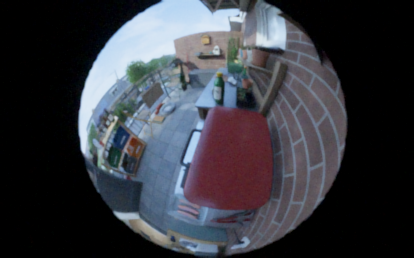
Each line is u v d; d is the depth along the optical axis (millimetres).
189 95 2157
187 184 159
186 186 156
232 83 698
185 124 1506
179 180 322
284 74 211
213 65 2116
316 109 71
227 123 279
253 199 120
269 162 181
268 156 194
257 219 112
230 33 1059
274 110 341
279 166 213
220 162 198
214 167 190
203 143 235
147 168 922
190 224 267
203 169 187
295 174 110
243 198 128
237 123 277
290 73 166
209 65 2137
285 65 171
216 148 224
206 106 513
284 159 199
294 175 112
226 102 532
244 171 177
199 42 1449
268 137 234
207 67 2210
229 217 180
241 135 247
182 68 2320
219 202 128
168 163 1034
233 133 253
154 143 1244
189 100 1996
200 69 2251
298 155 131
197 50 1704
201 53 1737
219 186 157
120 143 571
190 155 415
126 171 561
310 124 100
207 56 1867
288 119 221
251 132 252
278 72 219
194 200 131
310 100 93
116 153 453
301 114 144
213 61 1993
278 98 298
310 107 98
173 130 1431
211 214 200
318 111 63
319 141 54
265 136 238
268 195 116
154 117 1623
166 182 833
